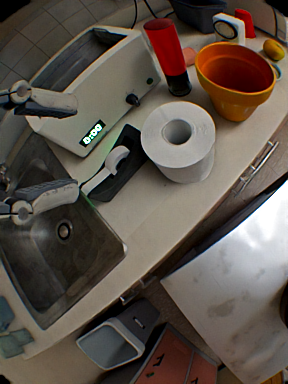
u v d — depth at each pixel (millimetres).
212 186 351
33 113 82
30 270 556
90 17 376
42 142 500
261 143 331
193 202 357
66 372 564
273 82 213
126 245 384
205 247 1039
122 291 372
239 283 381
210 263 409
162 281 434
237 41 314
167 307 1186
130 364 728
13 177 528
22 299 456
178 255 1222
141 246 375
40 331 427
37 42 341
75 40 320
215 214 1191
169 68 306
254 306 358
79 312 395
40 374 432
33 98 71
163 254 360
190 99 388
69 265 614
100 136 414
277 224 373
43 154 492
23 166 516
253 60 250
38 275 569
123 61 294
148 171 392
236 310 370
